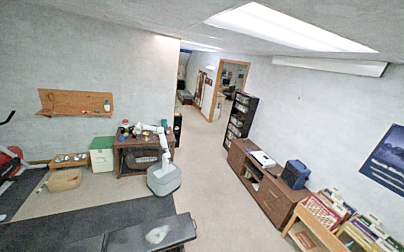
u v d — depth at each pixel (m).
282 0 0.561
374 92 1.508
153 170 2.346
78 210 1.908
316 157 2.011
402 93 1.346
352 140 1.666
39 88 2.045
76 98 2.246
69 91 2.179
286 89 2.425
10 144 2.206
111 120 2.578
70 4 1.319
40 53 1.918
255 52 2.655
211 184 2.667
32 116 2.161
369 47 0.991
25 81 1.978
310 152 2.083
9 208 1.800
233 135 3.518
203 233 1.899
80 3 1.213
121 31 2.120
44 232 1.640
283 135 2.479
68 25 1.904
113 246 1.281
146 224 1.484
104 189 2.238
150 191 2.334
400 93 1.356
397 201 1.374
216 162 3.268
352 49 1.142
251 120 3.114
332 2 0.512
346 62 1.636
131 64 2.335
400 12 0.500
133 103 2.591
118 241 1.319
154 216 1.989
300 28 0.856
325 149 1.912
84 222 1.791
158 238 1.390
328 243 1.495
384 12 0.518
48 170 2.381
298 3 0.562
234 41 1.791
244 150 2.746
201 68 5.876
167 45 2.405
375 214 1.504
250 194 2.602
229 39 1.707
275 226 2.123
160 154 2.847
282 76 2.493
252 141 3.176
